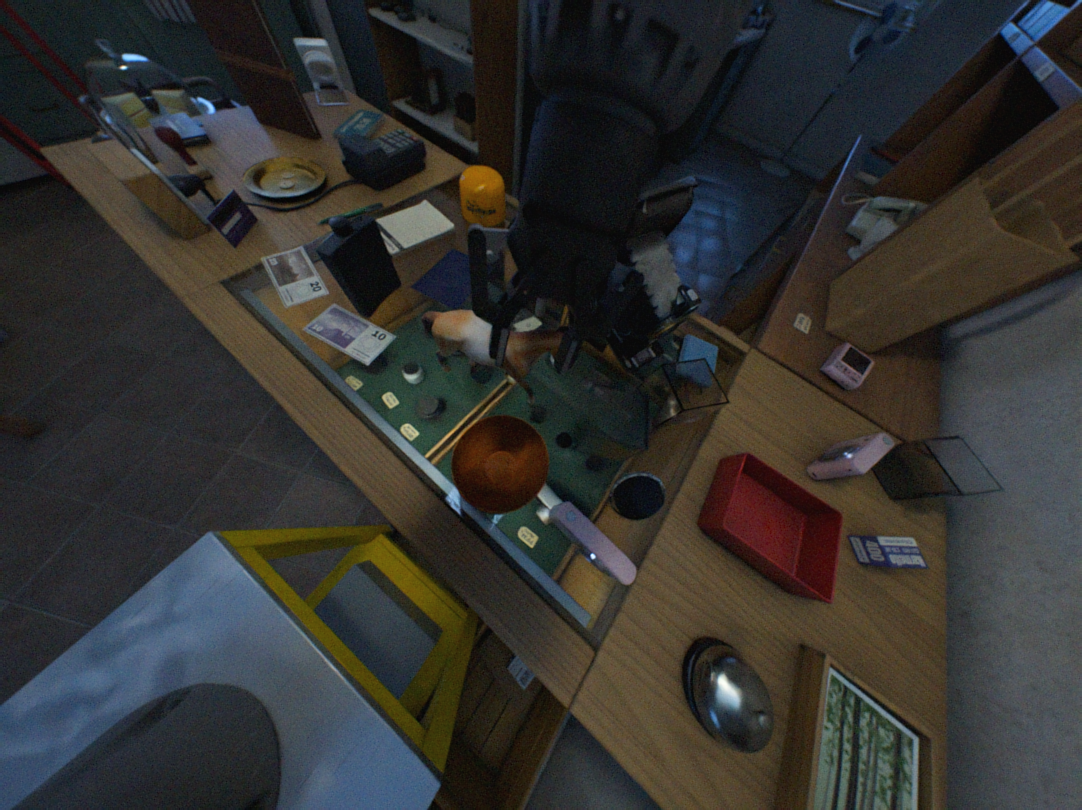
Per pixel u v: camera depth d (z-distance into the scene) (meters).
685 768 0.267
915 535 0.404
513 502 0.326
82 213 1.606
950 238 0.459
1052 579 0.327
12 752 0.297
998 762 0.284
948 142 0.817
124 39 1.610
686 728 0.280
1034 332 0.509
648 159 0.147
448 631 0.819
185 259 0.458
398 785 0.320
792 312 0.627
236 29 0.518
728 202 2.638
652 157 0.149
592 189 0.144
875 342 0.575
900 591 0.366
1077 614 0.301
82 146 0.546
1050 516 0.358
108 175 0.520
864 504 0.416
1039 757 0.269
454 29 1.475
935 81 2.360
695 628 0.319
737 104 3.134
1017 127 0.743
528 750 0.785
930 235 0.500
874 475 0.441
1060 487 0.367
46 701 0.315
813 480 0.423
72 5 1.458
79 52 1.539
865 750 0.275
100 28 1.543
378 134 0.703
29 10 1.393
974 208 0.452
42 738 0.304
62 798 0.227
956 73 1.031
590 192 0.145
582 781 0.676
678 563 0.347
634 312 0.408
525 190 0.162
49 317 1.308
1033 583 0.336
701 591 0.337
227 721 0.306
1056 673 0.289
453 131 1.706
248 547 0.434
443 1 1.456
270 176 0.570
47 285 1.379
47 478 1.035
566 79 0.127
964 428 0.501
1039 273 0.405
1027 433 0.428
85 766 0.255
